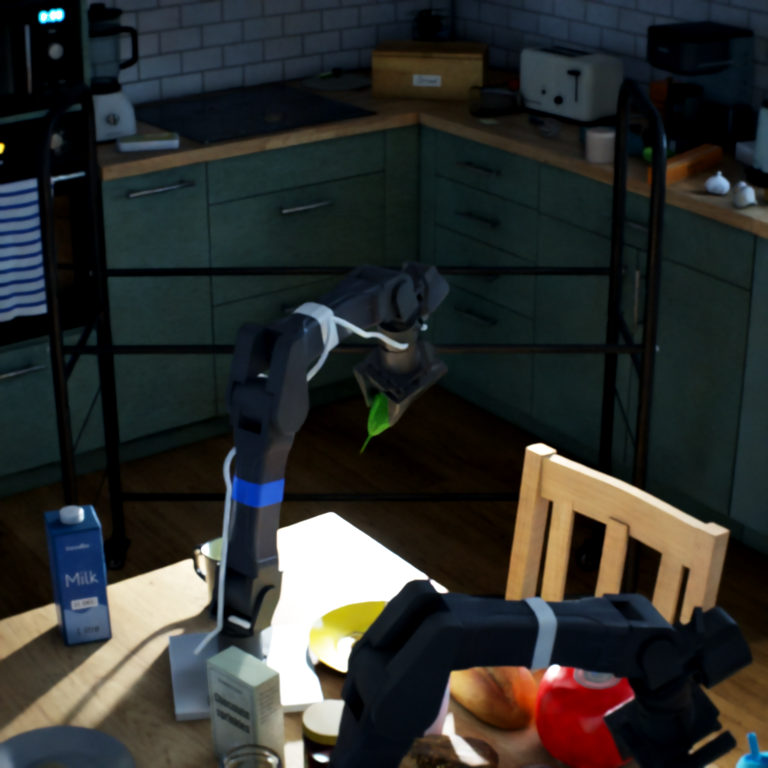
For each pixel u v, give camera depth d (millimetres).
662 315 3846
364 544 2390
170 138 4051
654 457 4001
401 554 3864
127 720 1947
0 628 2147
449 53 4529
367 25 4977
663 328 3854
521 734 1923
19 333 3918
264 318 4388
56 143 3774
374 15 4977
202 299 4239
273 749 1828
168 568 2317
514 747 1898
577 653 1397
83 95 3239
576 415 4226
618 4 4502
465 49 4593
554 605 1405
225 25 4655
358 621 2161
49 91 3741
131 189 3984
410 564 3817
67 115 3805
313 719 1776
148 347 3022
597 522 3721
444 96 4584
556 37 4770
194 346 3023
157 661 2079
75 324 4013
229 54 4701
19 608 3601
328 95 4658
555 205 4080
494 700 1911
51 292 2965
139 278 4093
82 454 4245
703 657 1451
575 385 4198
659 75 4443
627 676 1418
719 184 3626
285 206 4301
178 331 4226
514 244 4265
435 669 1327
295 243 4365
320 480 4247
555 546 2450
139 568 3791
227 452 4411
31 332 3939
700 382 3790
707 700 1550
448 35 5079
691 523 2215
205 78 4680
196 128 4256
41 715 1951
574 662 1400
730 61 3969
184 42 4590
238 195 4194
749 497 3741
